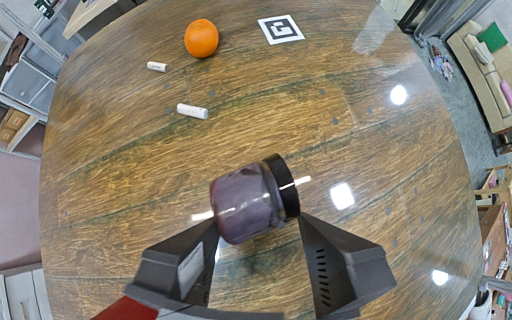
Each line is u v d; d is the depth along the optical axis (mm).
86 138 233
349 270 54
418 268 146
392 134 197
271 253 176
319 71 228
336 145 200
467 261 125
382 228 169
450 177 169
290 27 254
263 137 208
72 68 298
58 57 288
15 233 490
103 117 239
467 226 142
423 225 161
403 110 205
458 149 178
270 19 262
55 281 170
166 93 236
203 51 219
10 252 410
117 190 205
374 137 198
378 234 168
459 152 176
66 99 269
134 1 591
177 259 66
